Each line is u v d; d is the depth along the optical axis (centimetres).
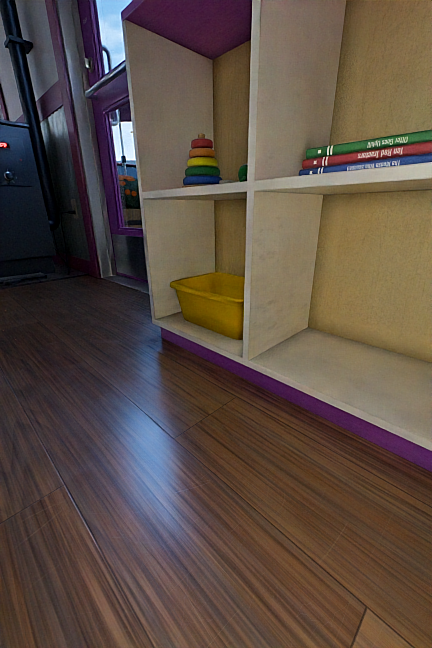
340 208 67.1
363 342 71.9
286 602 30.6
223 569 33.5
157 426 56.0
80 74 147.1
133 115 70.0
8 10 154.7
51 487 43.9
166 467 47.0
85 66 142.2
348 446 50.6
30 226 176.9
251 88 46.5
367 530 37.4
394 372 58.9
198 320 83.0
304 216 65.6
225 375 72.9
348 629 28.6
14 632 28.8
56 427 56.2
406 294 62.3
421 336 62.4
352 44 57.2
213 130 87.0
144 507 40.7
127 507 40.8
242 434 53.7
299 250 68.0
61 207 200.3
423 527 37.6
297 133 55.9
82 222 179.1
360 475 45.1
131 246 164.4
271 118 49.7
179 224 87.2
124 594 31.5
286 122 52.8
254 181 50.8
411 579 32.4
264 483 44.0
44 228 182.4
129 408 61.3
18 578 33.0
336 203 67.5
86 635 28.5
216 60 79.8
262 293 61.6
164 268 87.4
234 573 33.2
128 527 38.2
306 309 78.8
